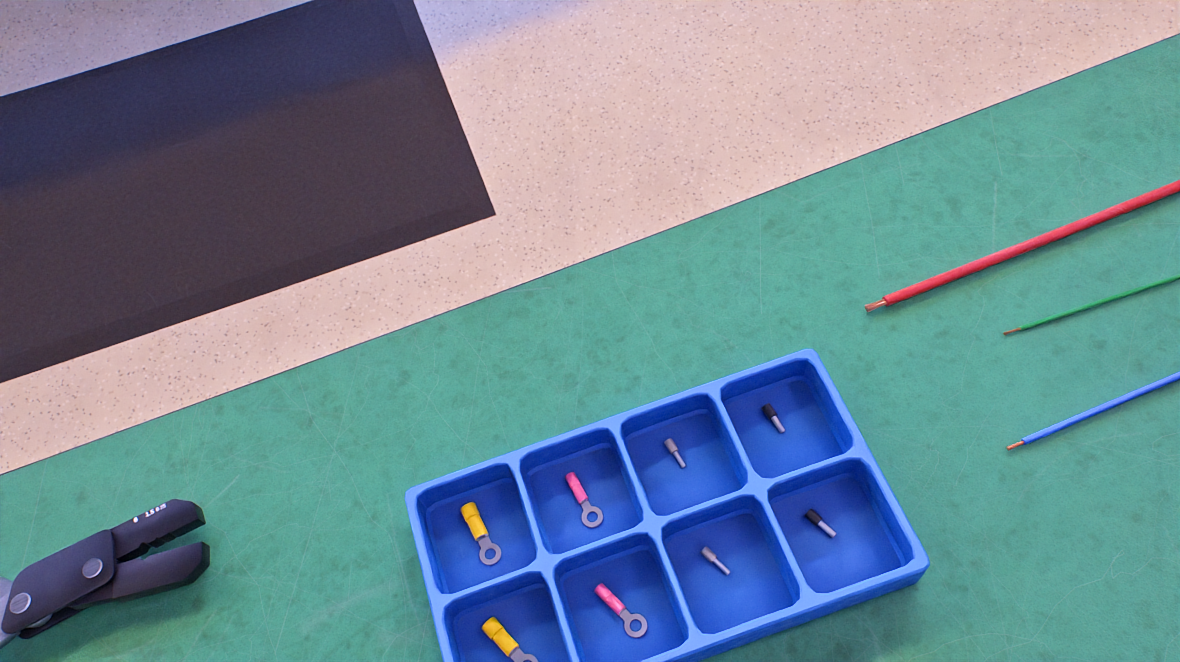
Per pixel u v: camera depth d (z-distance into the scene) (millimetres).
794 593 400
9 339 1443
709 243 497
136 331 1434
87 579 430
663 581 410
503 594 413
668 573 394
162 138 1608
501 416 462
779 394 447
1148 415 427
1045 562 401
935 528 413
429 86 1603
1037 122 509
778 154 1462
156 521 442
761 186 1437
